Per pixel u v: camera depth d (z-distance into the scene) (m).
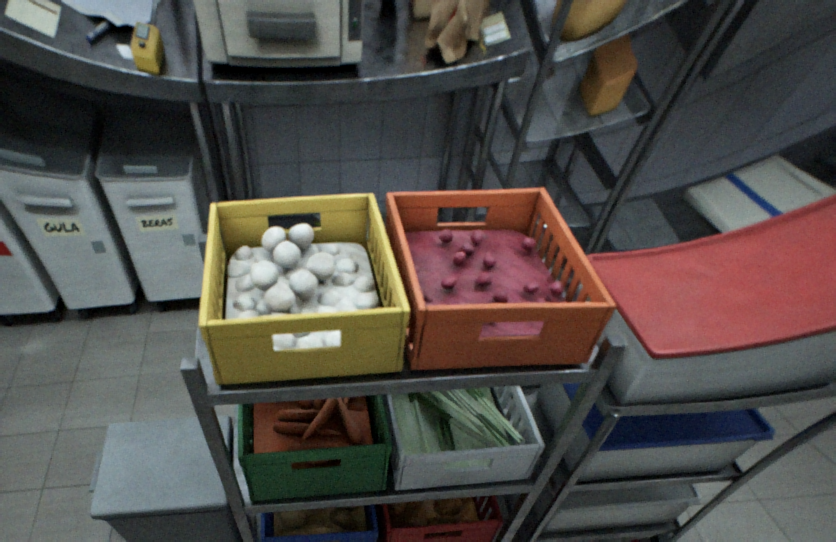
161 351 2.193
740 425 1.174
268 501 1.164
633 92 1.812
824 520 1.717
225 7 1.497
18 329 2.300
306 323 0.753
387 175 2.360
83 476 1.833
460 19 1.585
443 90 1.625
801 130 2.565
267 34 1.507
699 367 0.926
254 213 0.955
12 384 2.101
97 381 2.098
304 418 1.151
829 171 2.384
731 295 0.969
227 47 1.537
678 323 0.932
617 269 1.027
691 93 2.330
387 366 0.843
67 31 1.619
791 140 2.580
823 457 1.860
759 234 1.057
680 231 2.324
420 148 2.272
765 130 2.515
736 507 1.749
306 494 1.151
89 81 1.597
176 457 1.311
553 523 1.455
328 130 2.182
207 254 0.839
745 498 1.769
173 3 1.774
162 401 2.030
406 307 0.755
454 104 2.093
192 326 2.282
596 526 1.499
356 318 0.754
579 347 0.834
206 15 1.516
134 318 2.322
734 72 2.334
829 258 0.992
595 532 1.521
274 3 1.496
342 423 1.178
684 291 0.984
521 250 0.970
